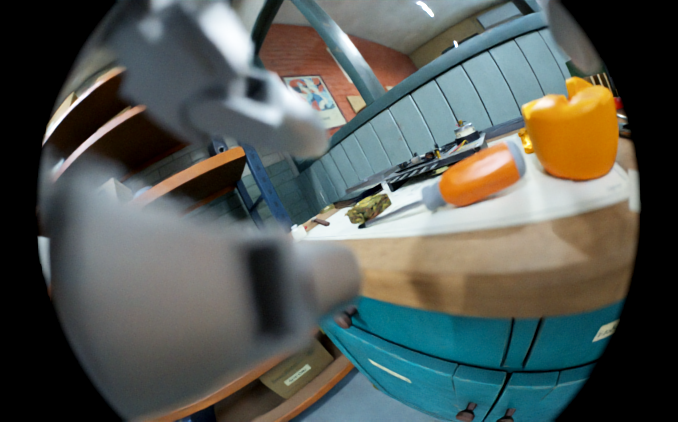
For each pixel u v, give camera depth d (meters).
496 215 0.085
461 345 0.118
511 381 0.066
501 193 0.100
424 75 0.420
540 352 0.050
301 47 1.501
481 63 0.290
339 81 1.705
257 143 0.055
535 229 0.054
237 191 1.023
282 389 0.558
